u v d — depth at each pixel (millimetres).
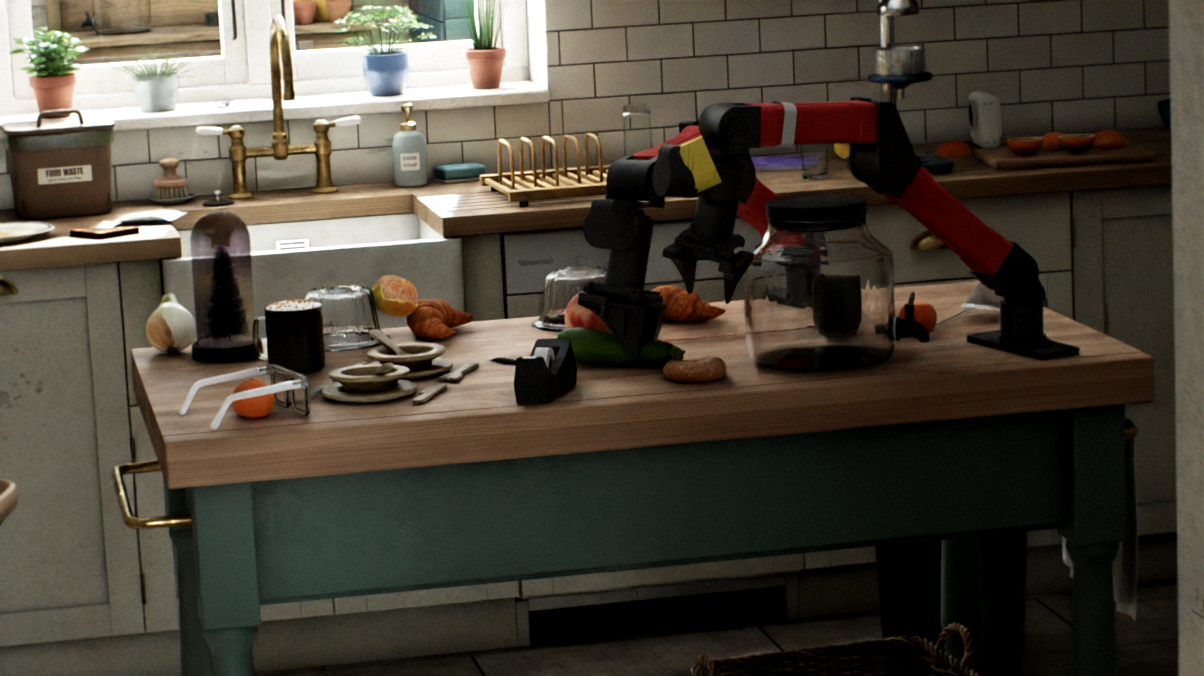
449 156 6905
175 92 6832
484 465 4390
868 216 6501
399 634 6495
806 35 7028
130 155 6763
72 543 6277
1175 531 6752
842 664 5086
